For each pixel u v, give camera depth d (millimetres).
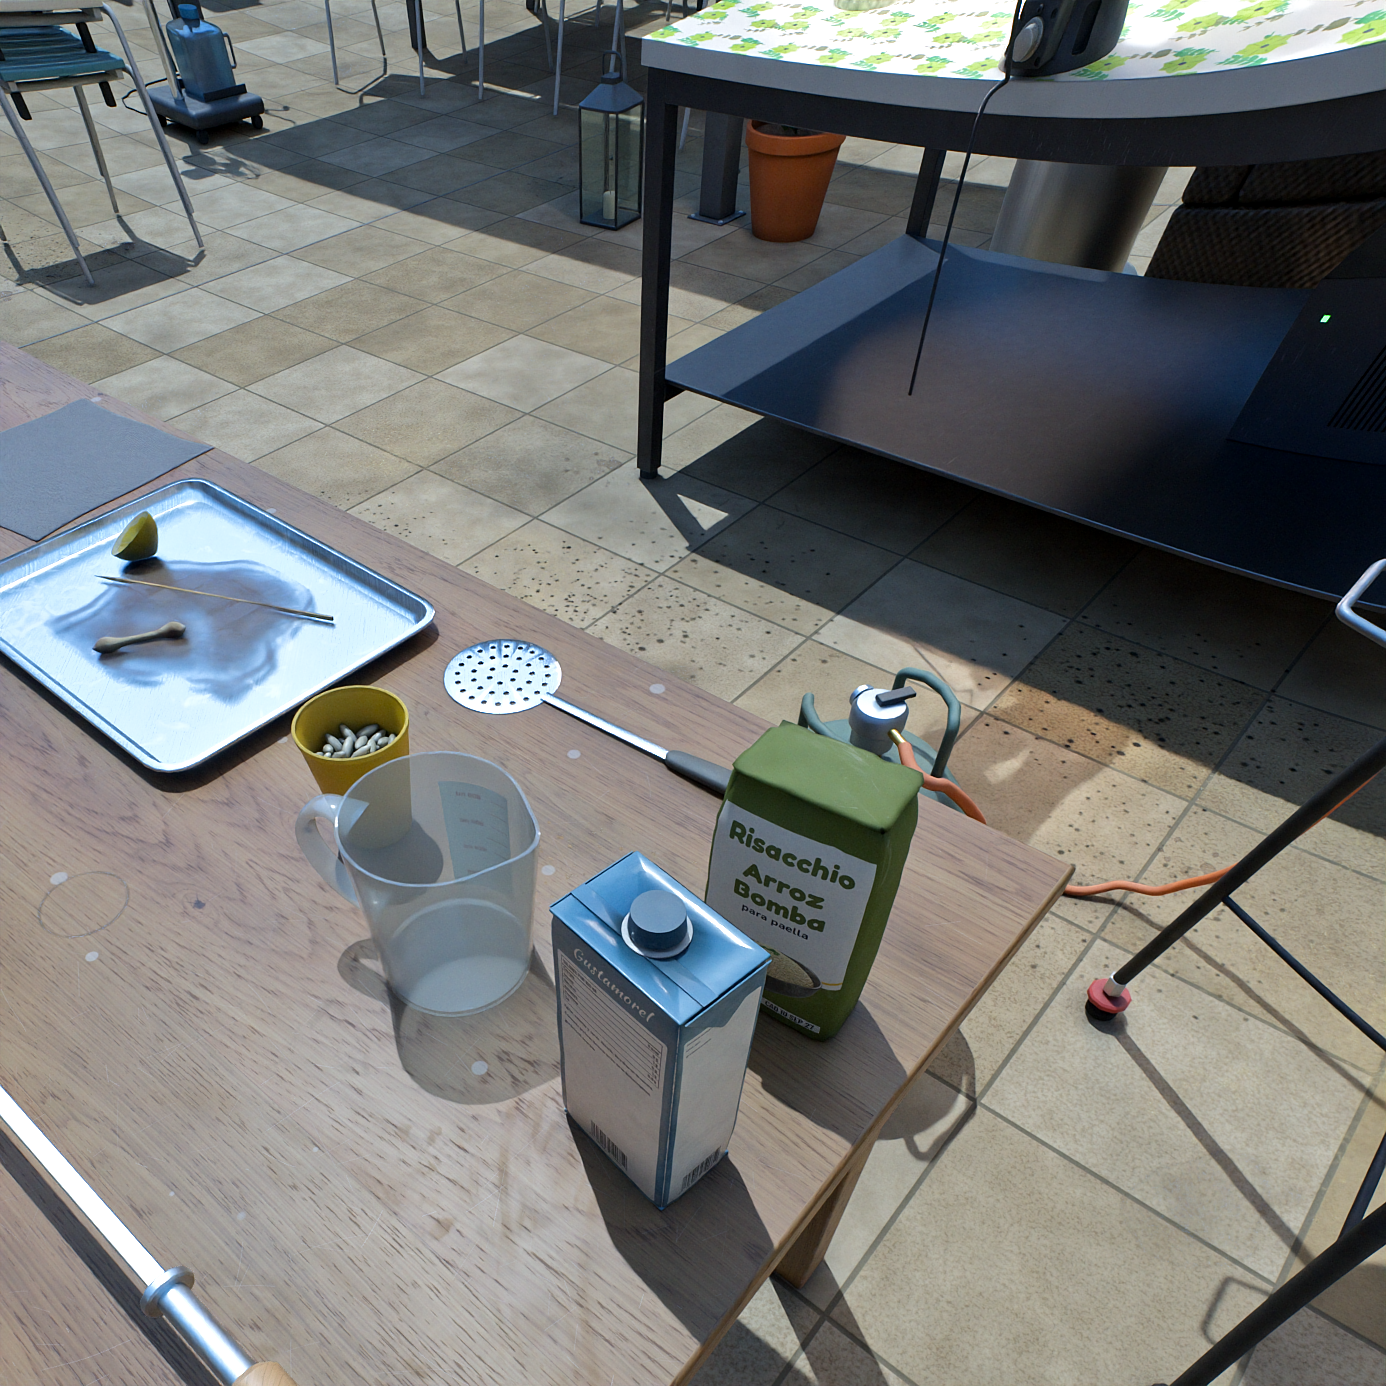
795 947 573
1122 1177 1368
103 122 4711
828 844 512
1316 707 1960
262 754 821
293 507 1070
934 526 2419
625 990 436
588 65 5249
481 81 4880
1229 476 2058
